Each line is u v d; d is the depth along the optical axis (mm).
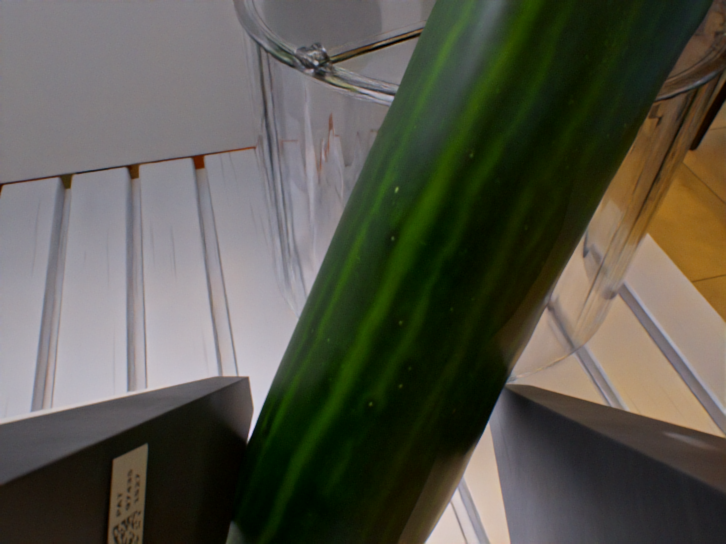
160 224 422
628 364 341
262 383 333
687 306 371
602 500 62
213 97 445
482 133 78
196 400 82
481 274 84
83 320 363
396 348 86
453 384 91
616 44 77
